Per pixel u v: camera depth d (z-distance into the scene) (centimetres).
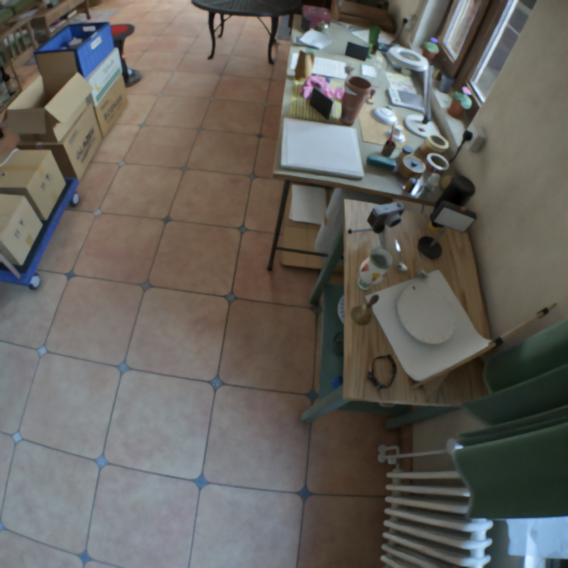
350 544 125.8
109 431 141.9
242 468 139.7
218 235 195.8
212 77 279.7
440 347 94.6
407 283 104.2
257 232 198.7
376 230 106.1
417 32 171.1
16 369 149.9
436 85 153.4
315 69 158.8
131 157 222.6
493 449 54.2
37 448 133.9
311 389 158.7
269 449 144.4
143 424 145.0
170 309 172.3
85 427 141.5
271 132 244.4
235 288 180.6
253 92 270.6
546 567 54.7
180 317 170.7
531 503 44.6
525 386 52.7
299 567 120.4
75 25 190.2
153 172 216.6
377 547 125.1
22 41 248.1
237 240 195.1
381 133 135.6
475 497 60.2
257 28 346.0
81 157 206.0
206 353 163.1
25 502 121.4
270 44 282.1
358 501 135.1
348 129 132.0
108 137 232.3
